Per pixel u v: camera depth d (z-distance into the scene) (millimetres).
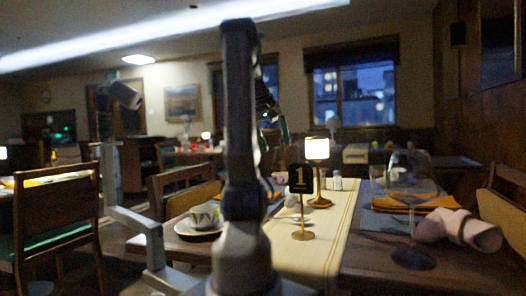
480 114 2047
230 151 443
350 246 633
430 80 3663
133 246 714
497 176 940
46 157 5799
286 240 681
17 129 6898
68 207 1525
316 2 3428
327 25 3848
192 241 705
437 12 3297
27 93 6832
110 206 685
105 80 5834
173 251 667
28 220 1351
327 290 524
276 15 3501
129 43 4418
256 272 399
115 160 5097
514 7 1453
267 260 414
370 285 503
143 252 703
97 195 1681
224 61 457
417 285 476
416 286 476
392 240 654
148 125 5476
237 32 456
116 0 3322
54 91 6455
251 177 457
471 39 2181
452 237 600
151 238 518
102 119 679
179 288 469
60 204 1491
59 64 5241
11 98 6802
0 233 1687
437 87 3417
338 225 763
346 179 1363
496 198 819
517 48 1450
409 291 480
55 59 5092
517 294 436
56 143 5804
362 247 625
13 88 6846
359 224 766
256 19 3603
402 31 3750
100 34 4427
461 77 2466
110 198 691
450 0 2657
